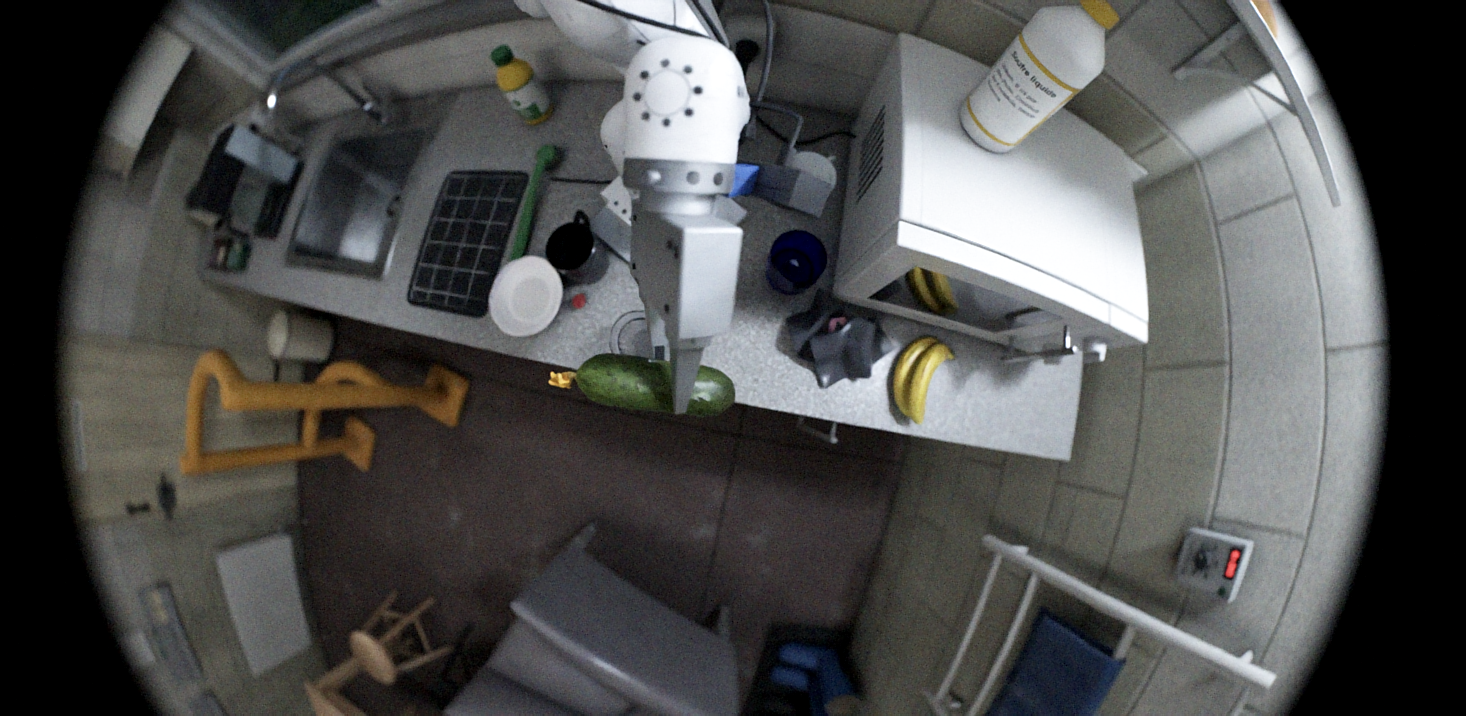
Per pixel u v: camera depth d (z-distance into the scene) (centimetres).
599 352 62.5
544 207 64.0
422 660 122.3
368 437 147.0
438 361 153.4
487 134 65.1
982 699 56.1
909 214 36.2
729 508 150.3
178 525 50.8
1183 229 37.1
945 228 36.2
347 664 99.7
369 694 139.5
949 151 36.8
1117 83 29.9
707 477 151.1
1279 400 16.1
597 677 78.4
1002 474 88.5
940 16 36.4
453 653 122.9
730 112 21.0
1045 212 36.5
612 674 76.6
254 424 114.8
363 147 70.8
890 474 151.2
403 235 63.9
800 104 65.4
